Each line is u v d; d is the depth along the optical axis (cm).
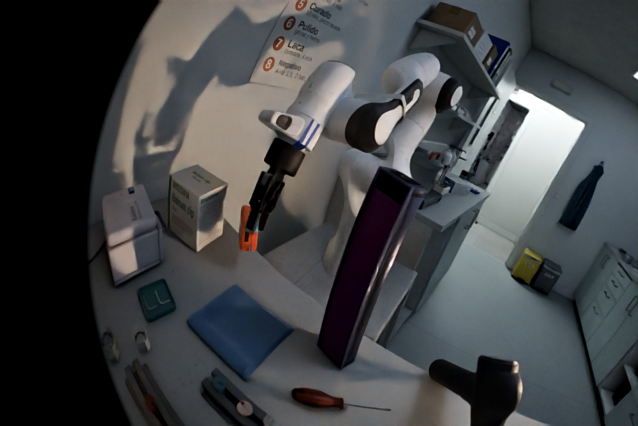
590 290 338.0
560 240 374.6
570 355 259.6
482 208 496.7
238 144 53.9
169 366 14.1
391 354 47.9
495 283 322.9
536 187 482.1
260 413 20.8
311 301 46.6
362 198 81.4
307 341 38.5
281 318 38.4
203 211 32.2
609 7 158.7
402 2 82.6
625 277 271.3
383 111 48.8
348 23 67.1
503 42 168.8
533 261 355.9
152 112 17.5
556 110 447.7
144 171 21.2
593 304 308.8
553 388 202.9
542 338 264.8
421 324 197.6
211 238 37.3
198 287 28.1
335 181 119.9
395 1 78.7
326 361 37.8
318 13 52.4
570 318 336.9
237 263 39.7
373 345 47.3
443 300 240.5
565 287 389.4
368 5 68.6
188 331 21.1
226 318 28.9
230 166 54.3
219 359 23.1
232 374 23.3
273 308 38.8
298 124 38.1
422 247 124.6
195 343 21.1
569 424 171.8
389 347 160.9
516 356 220.1
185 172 29.7
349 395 35.0
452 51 133.7
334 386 34.7
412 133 82.1
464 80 200.5
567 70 322.2
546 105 446.8
